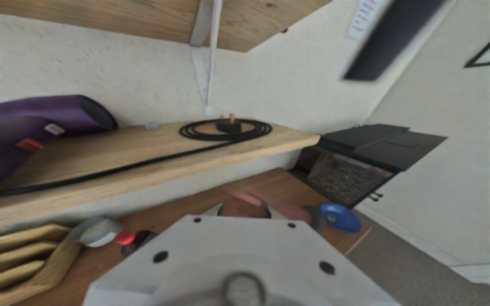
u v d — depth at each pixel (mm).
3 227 279
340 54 399
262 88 350
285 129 233
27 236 273
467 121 550
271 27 171
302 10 137
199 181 479
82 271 274
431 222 748
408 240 864
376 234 920
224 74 285
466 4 475
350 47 399
